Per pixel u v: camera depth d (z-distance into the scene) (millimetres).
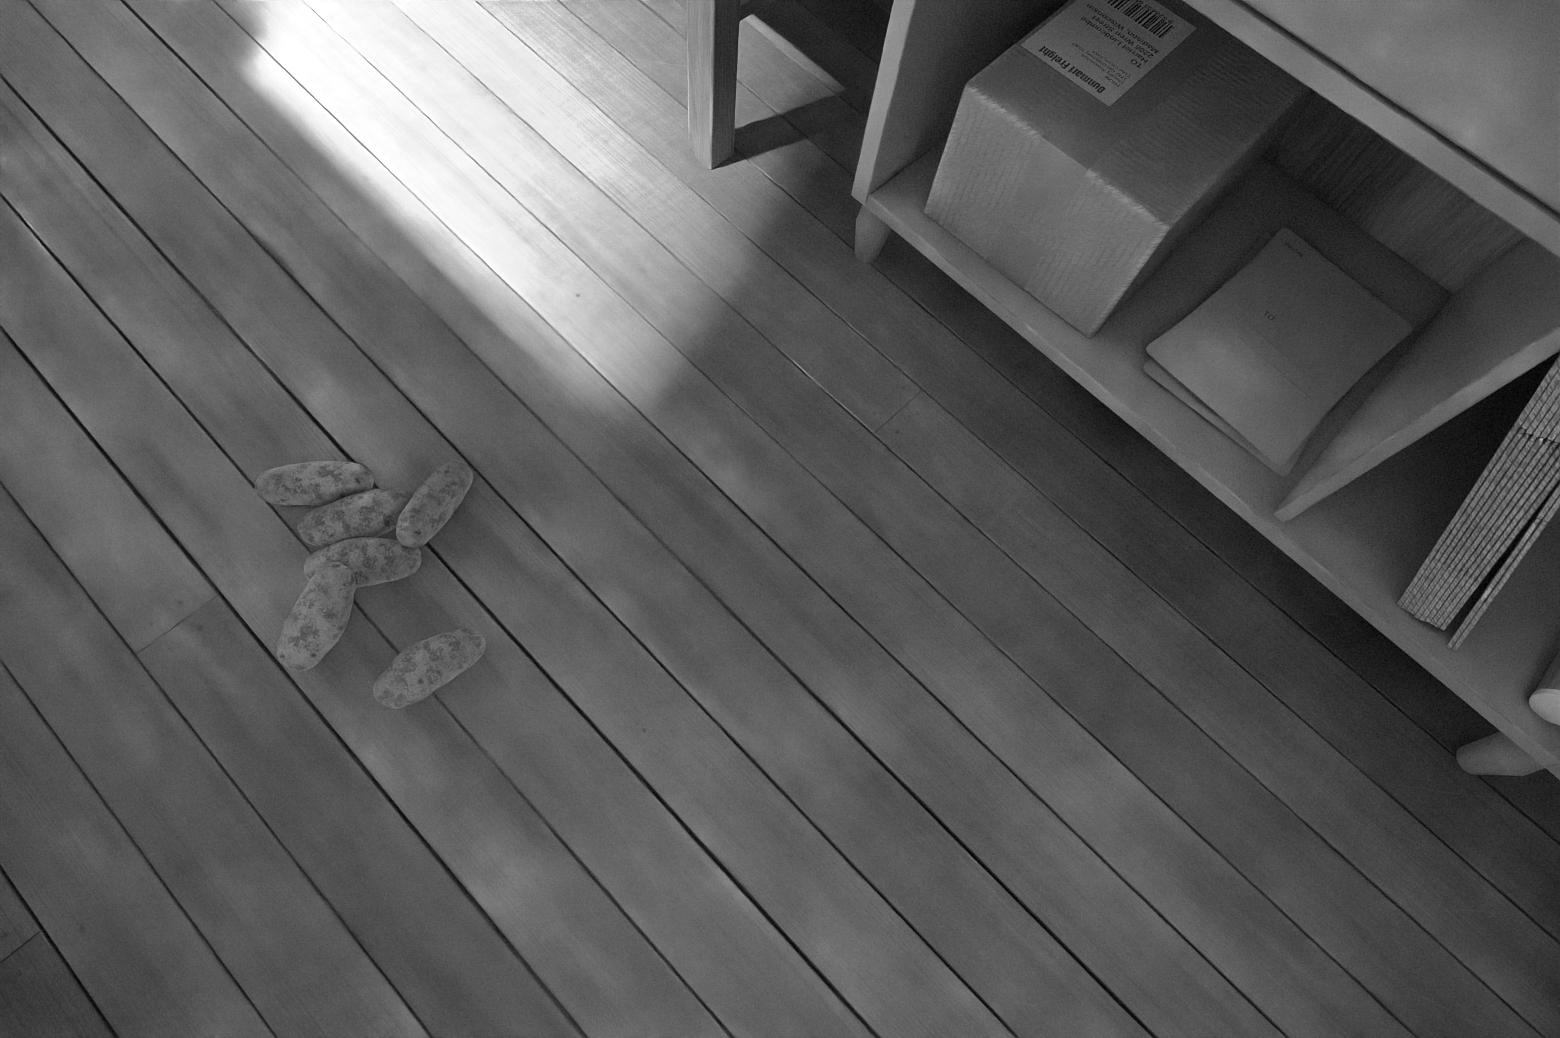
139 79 1021
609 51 1106
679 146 1057
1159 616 878
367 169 1001
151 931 695
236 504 836
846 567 868
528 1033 692
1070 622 867
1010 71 773
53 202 946
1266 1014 746
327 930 707
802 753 795
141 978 683
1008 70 774
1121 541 907
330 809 741
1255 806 814
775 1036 707
